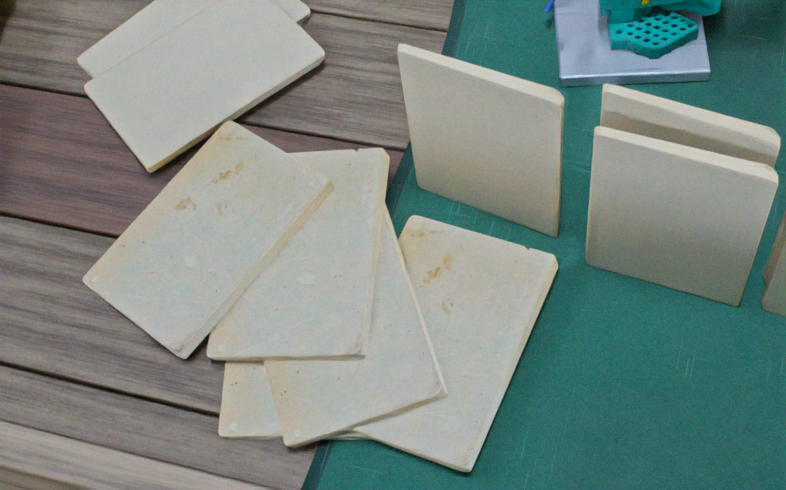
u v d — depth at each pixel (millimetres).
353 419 1036
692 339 1072
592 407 1052
